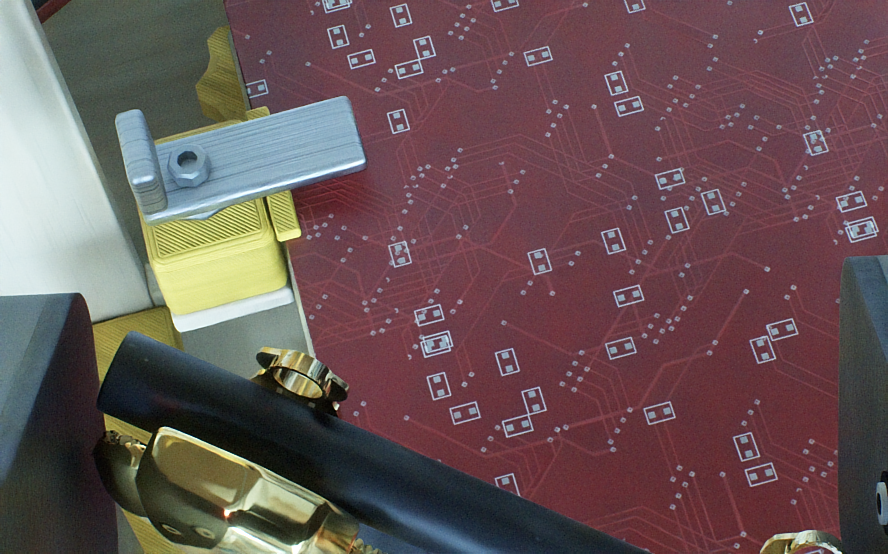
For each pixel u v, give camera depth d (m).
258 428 0.141
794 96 0.335
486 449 0.313
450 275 0.326
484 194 0.332
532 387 0.317
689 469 0.309
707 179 0.330
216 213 0.332
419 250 0.329
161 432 0.135
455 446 0.314
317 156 0.329
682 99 0.337
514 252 0.327
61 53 0.475
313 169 0.329
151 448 0.134
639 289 0.322
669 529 0.305
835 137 0.331
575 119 0.337
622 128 0.335
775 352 0.316
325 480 0.141
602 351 0.318
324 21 0.349
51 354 0.136
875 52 0.337
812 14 0.342
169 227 0.332
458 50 0.345
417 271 0.327
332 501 0.141
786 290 0.320
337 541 0.136
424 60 0.344
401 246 0.329
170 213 0.328
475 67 0.343
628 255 0.325
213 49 0.372
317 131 0.331
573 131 0.336
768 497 0.306
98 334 0.378
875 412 0.135
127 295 0.376
